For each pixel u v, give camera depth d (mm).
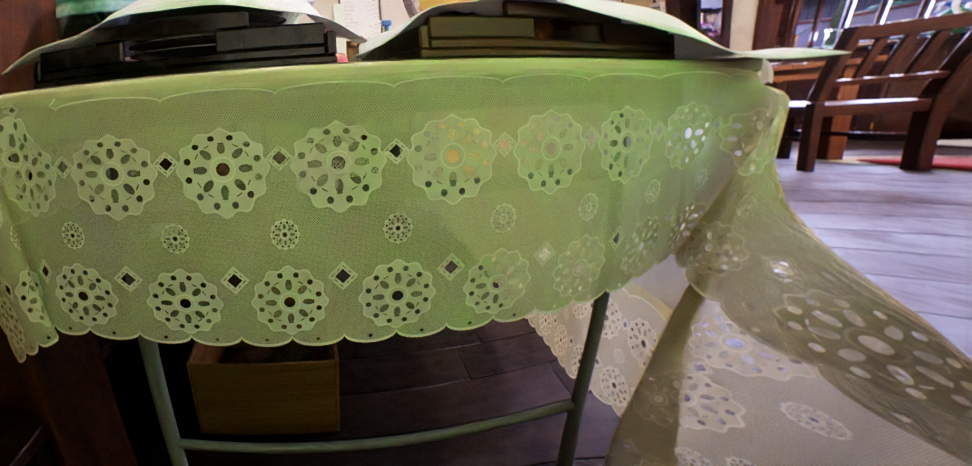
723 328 972
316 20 584
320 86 390
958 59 2293
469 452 743
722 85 362
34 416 508
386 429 878
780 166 2547
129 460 706
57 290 433
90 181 411
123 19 576
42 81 445
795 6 3857
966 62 2283
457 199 394
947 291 1197
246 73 394
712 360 415
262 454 828
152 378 574
